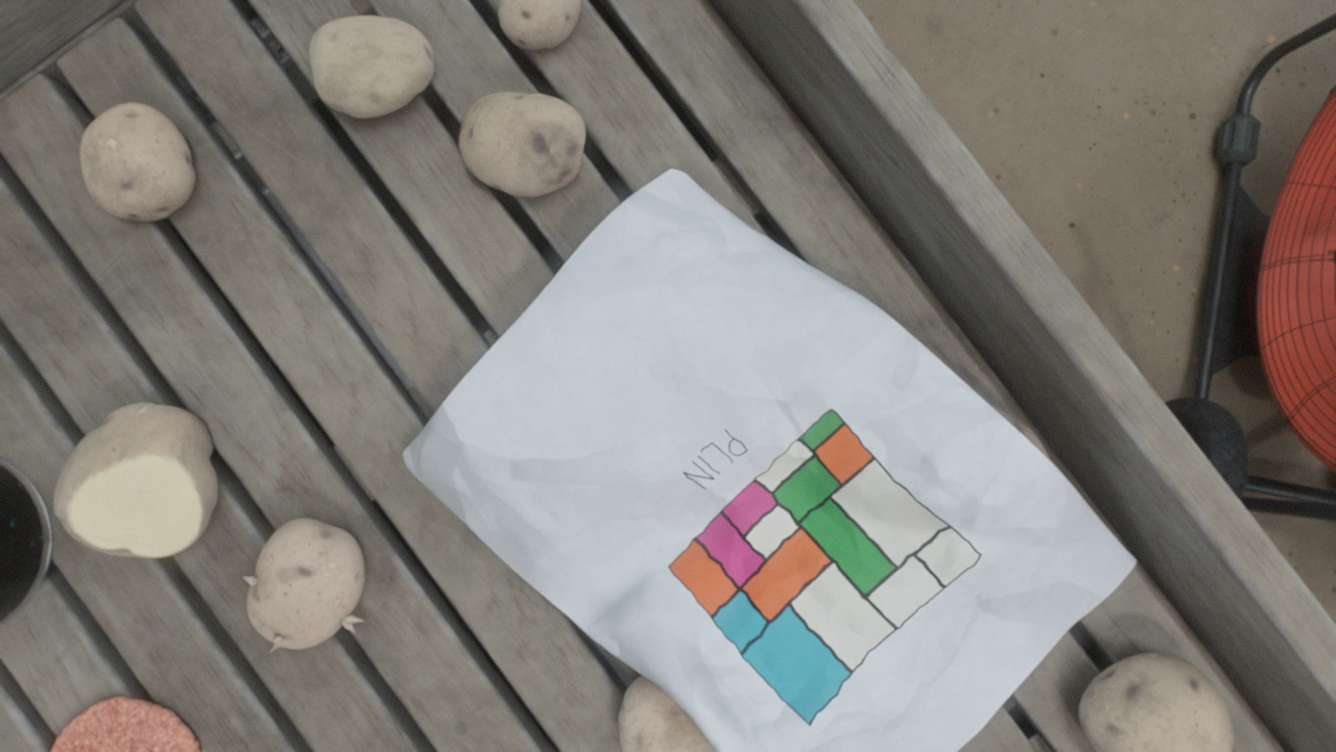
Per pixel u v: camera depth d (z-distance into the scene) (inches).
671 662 15.54
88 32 17.80
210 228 17.59
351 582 16.07
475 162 16.39
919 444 15.34
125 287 17.55
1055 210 50.03
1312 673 14.18
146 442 15.82
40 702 17.25
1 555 16.06
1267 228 48.47
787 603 16.30
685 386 16.03
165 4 17.76
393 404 17.44
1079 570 16.71
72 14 17.15
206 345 17.50
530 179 16.27
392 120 17.65
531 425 15.62
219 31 17.74
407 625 17.27
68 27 17.35
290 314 17.51
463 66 17.69
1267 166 50.07
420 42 16.66
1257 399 49.57
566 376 15.66
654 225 16.13
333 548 15.90
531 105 15.92
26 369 17.81
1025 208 50.04
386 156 17.63
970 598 16.31
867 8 50.52
